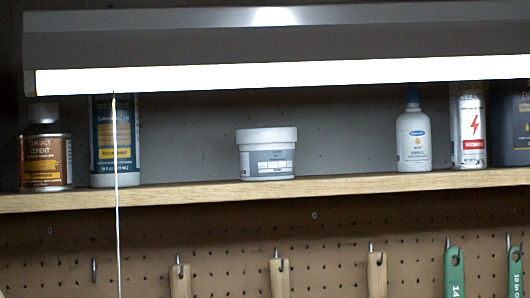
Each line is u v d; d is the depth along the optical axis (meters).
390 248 1.834
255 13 1.338
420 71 1.366
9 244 1.726
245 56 1.293
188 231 1.775
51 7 1.763
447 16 1.381
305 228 1.809
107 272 1.753
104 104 1.660
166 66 1.269
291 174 1.682
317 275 1.812
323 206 1.814
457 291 1.816
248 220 1.792
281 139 1.662
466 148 1.732
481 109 1.738
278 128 1.660
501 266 1.868
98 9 1.307
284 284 1.763
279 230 1.801
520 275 1.837
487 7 1.390
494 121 1.800
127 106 1.668
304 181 1.641
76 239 1.748
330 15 1.354
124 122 1.665
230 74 1.323
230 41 1.312
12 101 1.752
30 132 1.613
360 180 1.656
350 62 1.349
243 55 1.294
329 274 1.816
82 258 1.746
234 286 1.788
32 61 1.253
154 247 1.766
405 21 1.371
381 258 1.765
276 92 1.826
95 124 1.667
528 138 1.779
